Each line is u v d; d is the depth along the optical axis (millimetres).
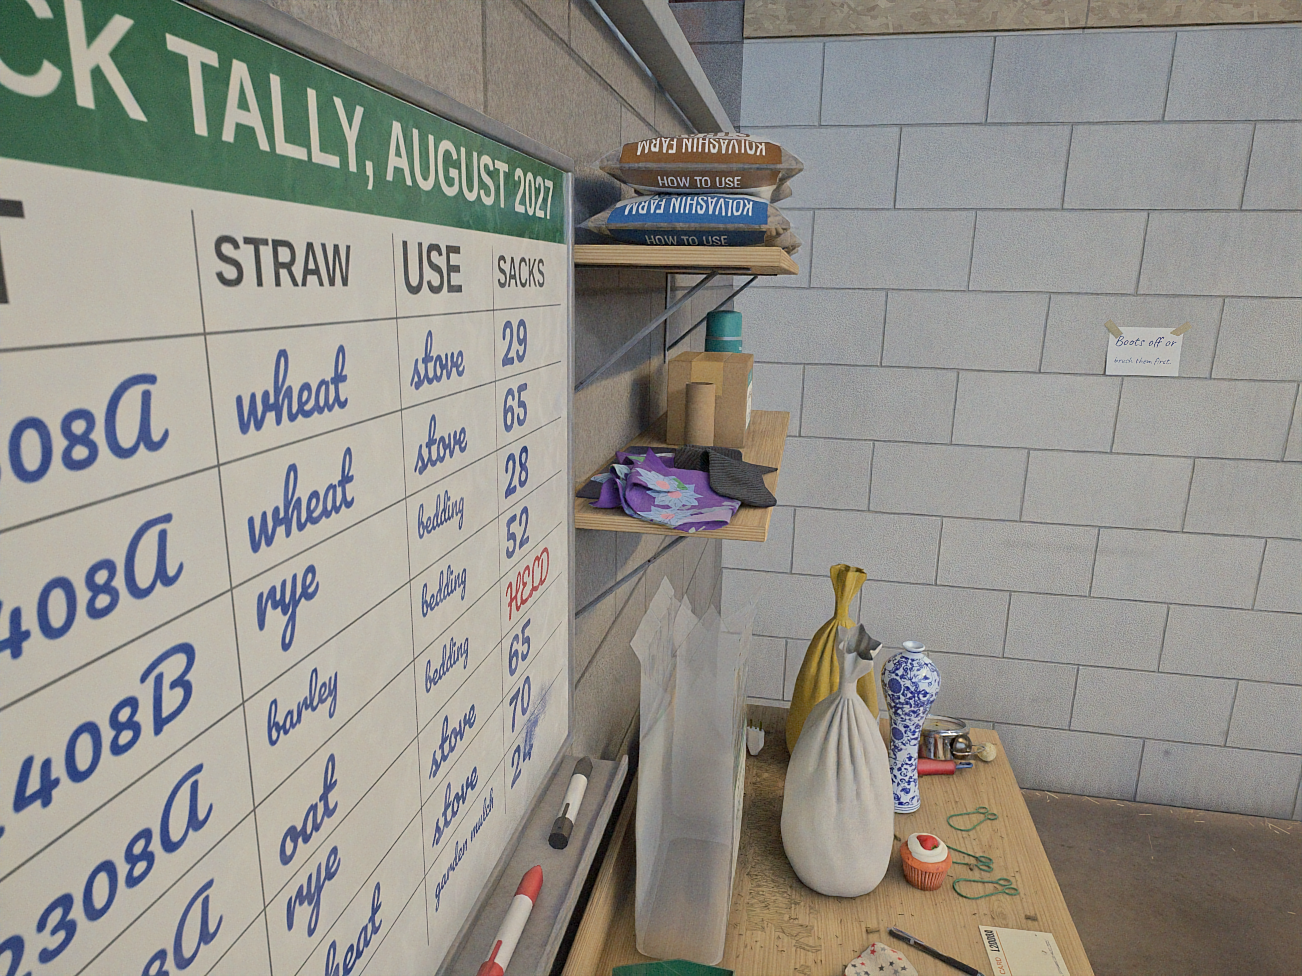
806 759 1286
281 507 379
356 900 470
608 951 1164
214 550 338
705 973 1050
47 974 273
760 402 2957
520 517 703
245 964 375
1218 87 2494
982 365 2794
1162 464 2762
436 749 565
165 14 295
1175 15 2455
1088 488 2822
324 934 439
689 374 1292
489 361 613
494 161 598
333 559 425
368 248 438
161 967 323
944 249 2733
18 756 257
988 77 2597
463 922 635
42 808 267
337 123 403
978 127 2634
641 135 1295
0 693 250
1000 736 3078
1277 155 2506
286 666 391
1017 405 2803
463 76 652
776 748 1678
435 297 519
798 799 1286
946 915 1243
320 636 417
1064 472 2824
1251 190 2539
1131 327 2684
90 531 278
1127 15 2477
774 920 1226
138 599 300
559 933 640
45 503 261
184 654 325
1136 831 2879
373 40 521
